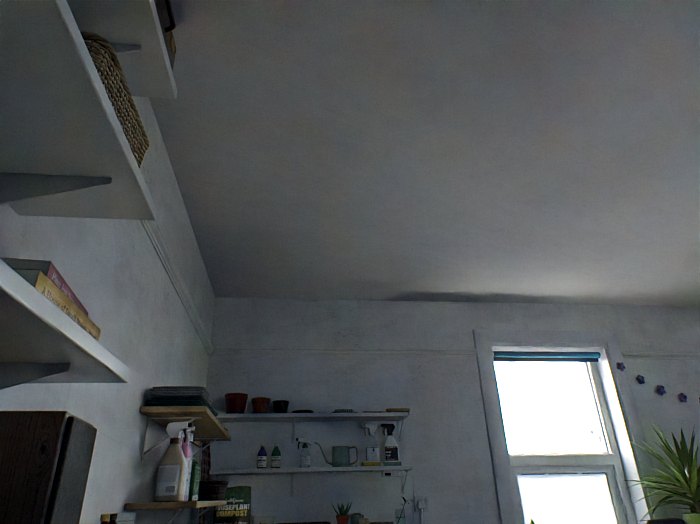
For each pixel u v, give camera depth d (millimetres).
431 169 2184
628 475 3378
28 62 597
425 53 1610
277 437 3133
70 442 634
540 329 3687
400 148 2046
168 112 1824
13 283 458
